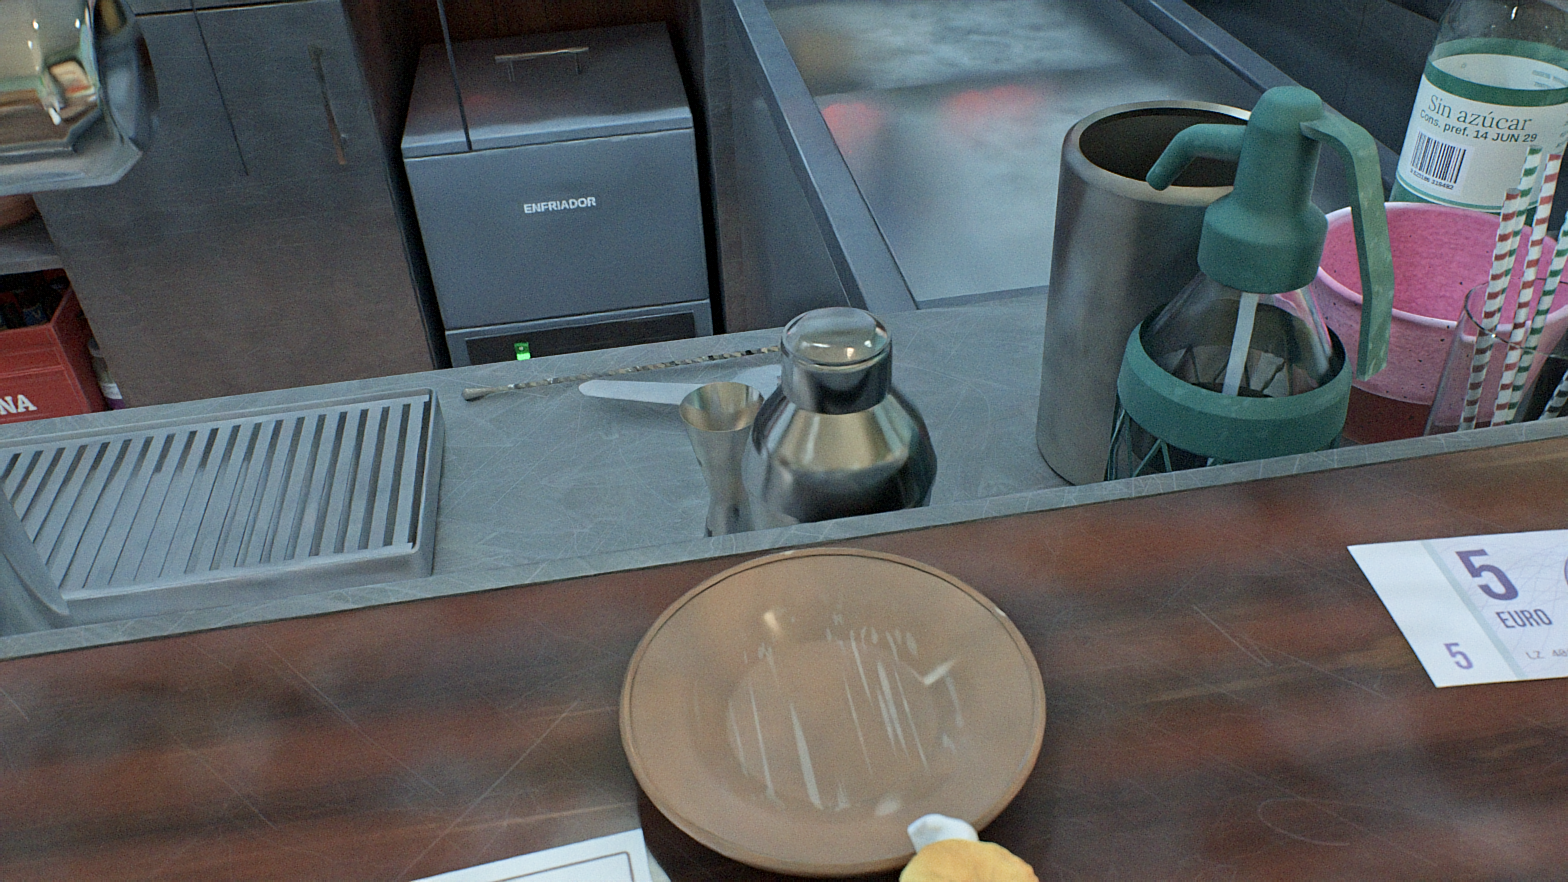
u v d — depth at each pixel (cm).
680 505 75.5
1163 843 32.5
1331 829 32.6
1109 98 130.2
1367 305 47.9
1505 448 45.1
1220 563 40.9
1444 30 121.2
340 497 73.3
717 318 228.5
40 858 33.8
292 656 39.5
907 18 158.9
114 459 77.4
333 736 36.8
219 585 67.7
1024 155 119.8
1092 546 41.9
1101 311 67.2
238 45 167.5
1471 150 78.4
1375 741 34.9
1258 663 37.4
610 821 33.9
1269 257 49.1
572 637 39.6
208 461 76.8
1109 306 66.7
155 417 85.8
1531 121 76.3
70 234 179.0
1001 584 40.6
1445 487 43.5
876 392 50.2
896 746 34.8
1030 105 129.7
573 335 206.2
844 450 50.4
